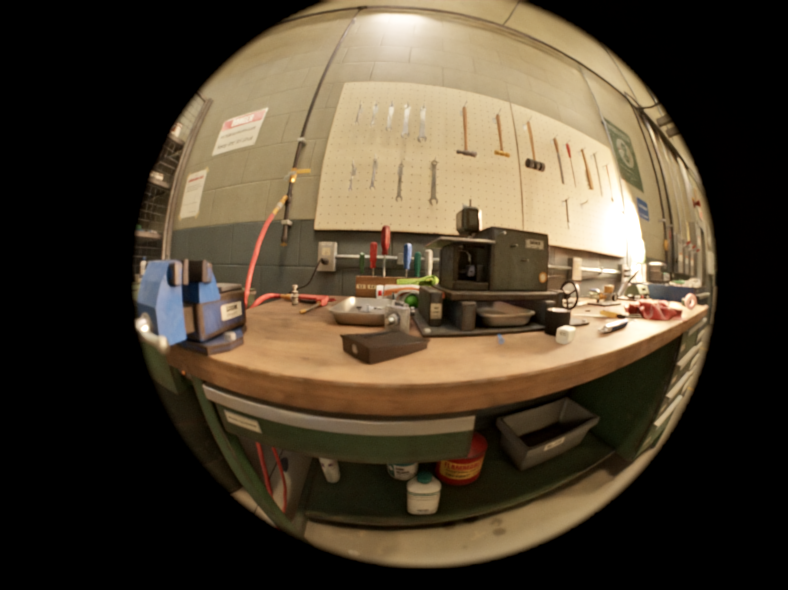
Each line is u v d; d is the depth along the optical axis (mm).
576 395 1025
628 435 555
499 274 502
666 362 488
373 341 330
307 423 225
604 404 792
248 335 312
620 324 403
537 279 518
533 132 1047
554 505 512
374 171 900
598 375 283
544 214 1062
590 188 1056
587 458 621
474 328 442
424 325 480
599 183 1094
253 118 824
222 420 226
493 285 500
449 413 266
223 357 207
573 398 1043
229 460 223
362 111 906
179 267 145
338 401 224
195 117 646
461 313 440
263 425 242
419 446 279
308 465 801
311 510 405
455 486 635
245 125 818
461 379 249
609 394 781
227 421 229
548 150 1064
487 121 1003
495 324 459
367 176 928
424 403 238
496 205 1019
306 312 561
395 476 674
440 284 613
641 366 627
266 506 231
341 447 262
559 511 461
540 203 1057
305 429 253
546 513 478
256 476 262
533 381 260
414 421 247
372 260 868
